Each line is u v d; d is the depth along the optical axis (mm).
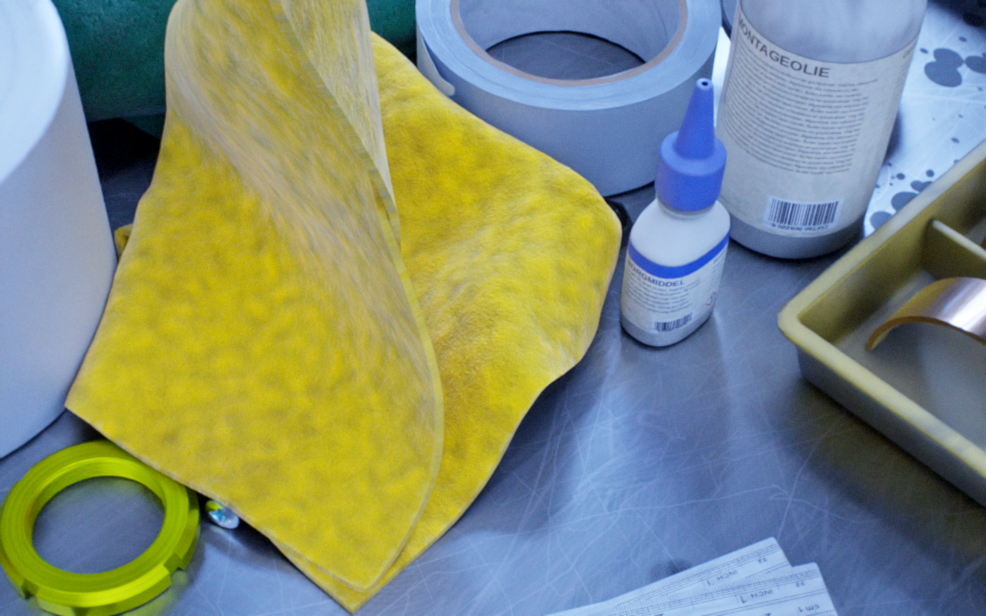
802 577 481
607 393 542
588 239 540
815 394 545
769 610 474
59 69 481
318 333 526
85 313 522
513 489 517
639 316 546
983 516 515
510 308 520
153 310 529
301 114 457
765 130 541
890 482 523
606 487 518
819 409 541
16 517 493
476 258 541
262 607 487
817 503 517
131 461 508
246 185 551
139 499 510
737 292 573
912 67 653
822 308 537
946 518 514
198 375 524
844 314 550
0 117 466
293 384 524
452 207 563
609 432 532
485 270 533
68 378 524
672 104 580
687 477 522
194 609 486
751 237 579
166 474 504
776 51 517
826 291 535
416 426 499
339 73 407
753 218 572
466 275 536
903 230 555
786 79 522
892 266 560
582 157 582
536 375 509
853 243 590
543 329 522
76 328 518
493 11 639
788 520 512
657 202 520
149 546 499
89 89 565
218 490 496
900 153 621
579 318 534
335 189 470
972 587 499
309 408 519
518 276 529
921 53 658
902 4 506
